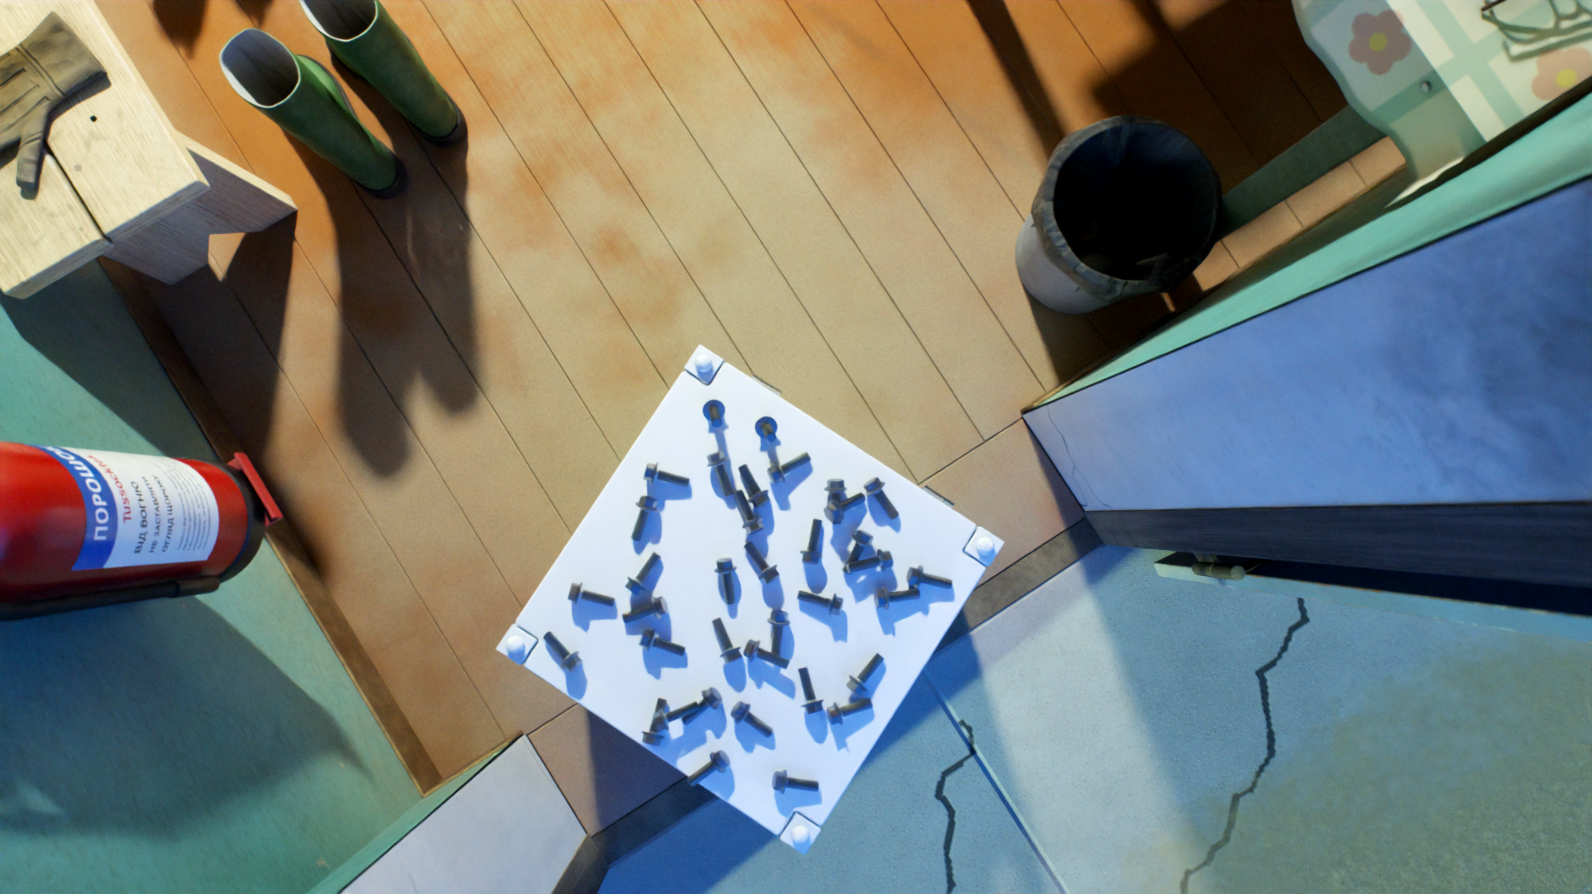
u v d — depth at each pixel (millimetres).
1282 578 1156
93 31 1218
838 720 1099
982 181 1618
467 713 1551
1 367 1156
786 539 1135
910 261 1608
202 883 967
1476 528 703
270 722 1223
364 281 1602
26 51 1201
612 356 1594
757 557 1118
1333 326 723
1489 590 848
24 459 821
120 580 935
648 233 1610
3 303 1235
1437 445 695
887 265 1607
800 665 1124
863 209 1614
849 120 1625
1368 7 878
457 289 1602
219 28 1634
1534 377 581
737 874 1533
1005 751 1549
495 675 1555
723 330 1599
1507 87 858
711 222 1611
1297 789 1546
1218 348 894
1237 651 1562
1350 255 795
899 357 1595
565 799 1573
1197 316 1230
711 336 1597
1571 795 1546
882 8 1640
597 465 1581
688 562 1133
